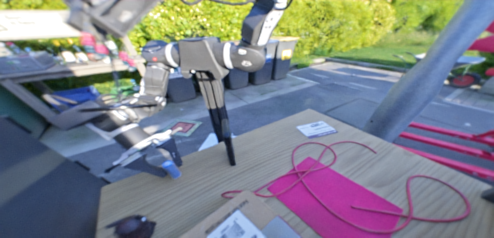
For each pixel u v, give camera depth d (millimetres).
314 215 292
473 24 476
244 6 3499
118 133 322
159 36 2817
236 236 205
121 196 339
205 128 1856
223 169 394
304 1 4381
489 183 1142
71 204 305
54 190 287
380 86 2839
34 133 1714
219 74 515
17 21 1567
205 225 219
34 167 274
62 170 327
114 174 1314
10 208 213
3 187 218
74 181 342
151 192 345
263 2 364
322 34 4861
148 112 443
